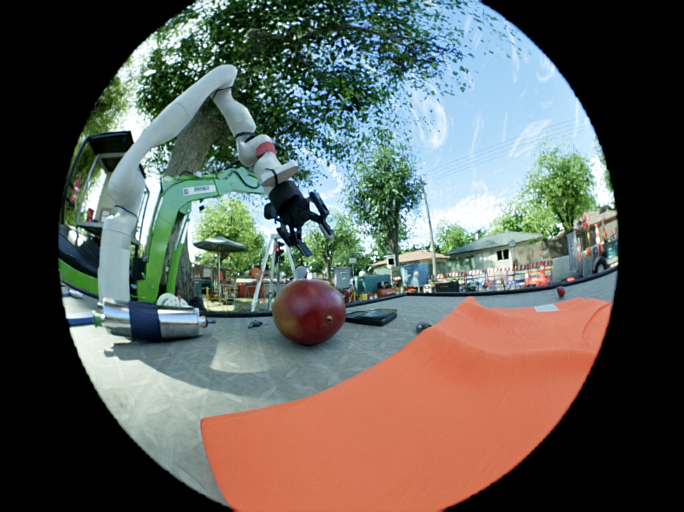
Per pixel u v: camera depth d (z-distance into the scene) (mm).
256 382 120
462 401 62
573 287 114
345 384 84
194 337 191
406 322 309
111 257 122
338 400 70
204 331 228
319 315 199
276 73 3348
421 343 122
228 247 6900
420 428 51
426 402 70
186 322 172
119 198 140
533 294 232
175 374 85
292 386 122
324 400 69
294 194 366
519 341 95
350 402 70
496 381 61
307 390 118
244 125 355
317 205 357
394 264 8868
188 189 1567
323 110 4366
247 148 375
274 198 366
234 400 85
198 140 3871
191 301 3061
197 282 6438
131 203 185
